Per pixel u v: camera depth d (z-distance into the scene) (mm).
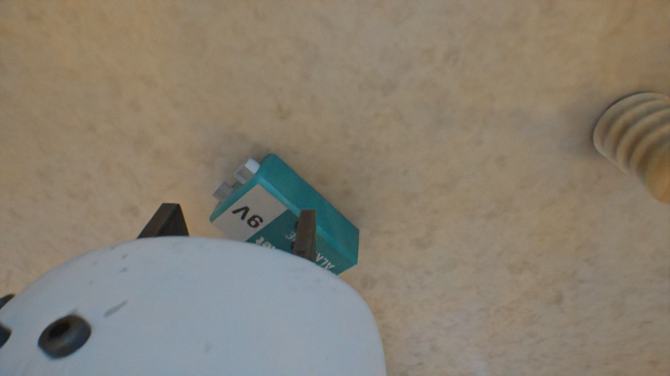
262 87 101
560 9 84
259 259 59
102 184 125
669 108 85
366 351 57
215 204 126
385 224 125
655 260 123
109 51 98
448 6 85
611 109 93
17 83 106
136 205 130
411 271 137
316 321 53
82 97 107
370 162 111
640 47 87
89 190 127
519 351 159
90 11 93
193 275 53
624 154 88
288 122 106
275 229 106
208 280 52
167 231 86
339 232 113
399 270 137
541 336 152
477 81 95
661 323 141
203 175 119
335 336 54
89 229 139
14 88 107
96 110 109
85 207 132
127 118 110
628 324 143
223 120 107
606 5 82
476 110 99
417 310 149
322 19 89
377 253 133
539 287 136
